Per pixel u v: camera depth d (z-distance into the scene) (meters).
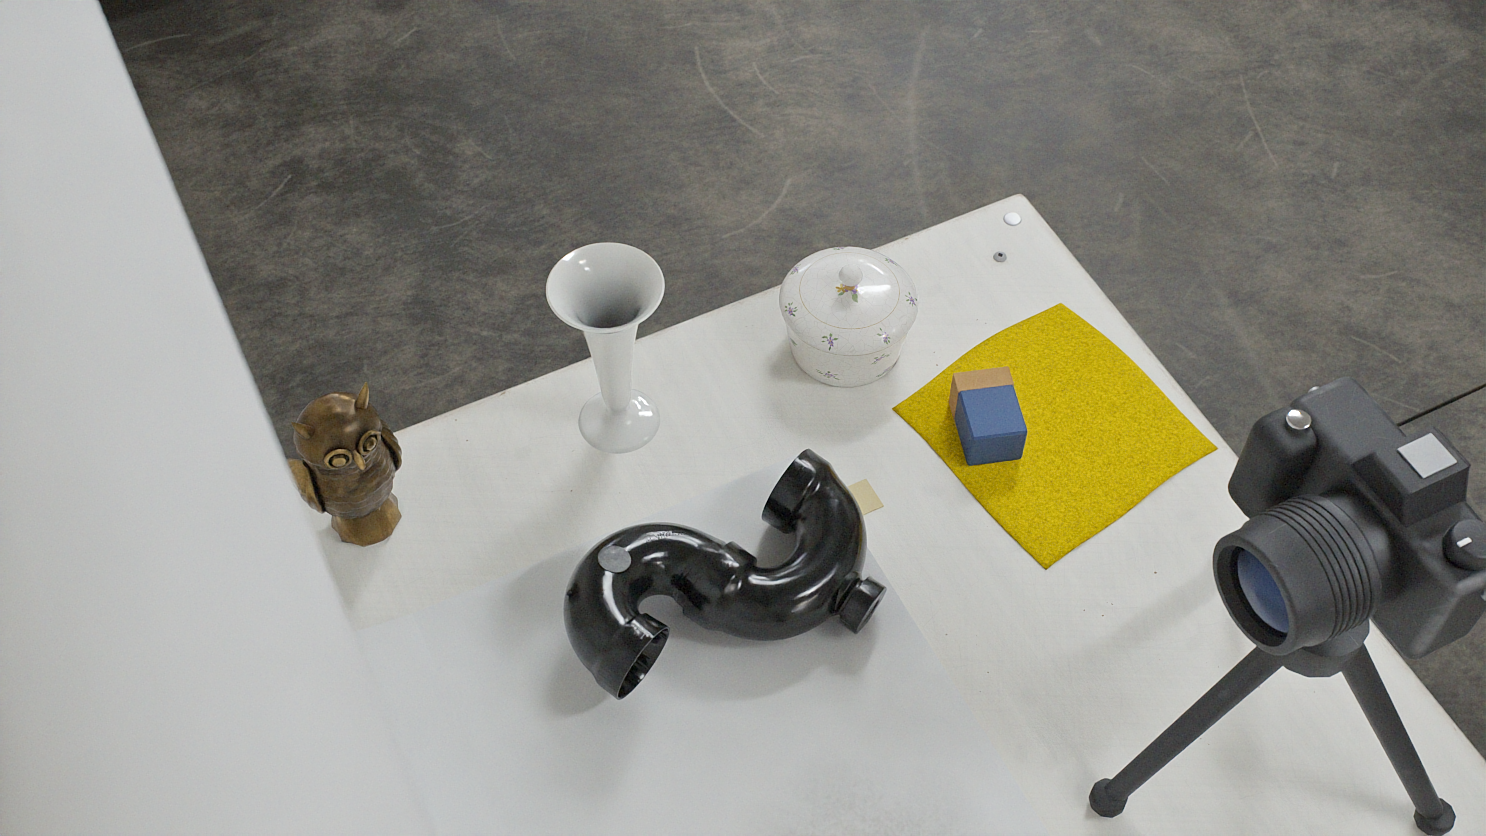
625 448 1.117
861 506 1.091
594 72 2.497
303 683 0.264
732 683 1.016
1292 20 2.564
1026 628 1.040
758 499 1.095
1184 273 2.264
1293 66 2.504
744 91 2.473
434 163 2.386
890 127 2.428
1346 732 0.998
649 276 1.031
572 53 2.521
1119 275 2.262
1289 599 0.756
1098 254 2.284
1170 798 0.974
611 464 1.112
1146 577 1.061
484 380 2.158
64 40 0.354
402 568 1.065
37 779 0.241
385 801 0.259
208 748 0.246
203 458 0.286
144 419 0.285
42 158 0.320
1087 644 1.033
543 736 0.996
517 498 1.097
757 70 2.499
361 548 1.074
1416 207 2.335
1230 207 2.335
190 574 0.266
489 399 1.144
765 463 1.113
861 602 1.010
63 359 0.287
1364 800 0.973
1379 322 2.213
